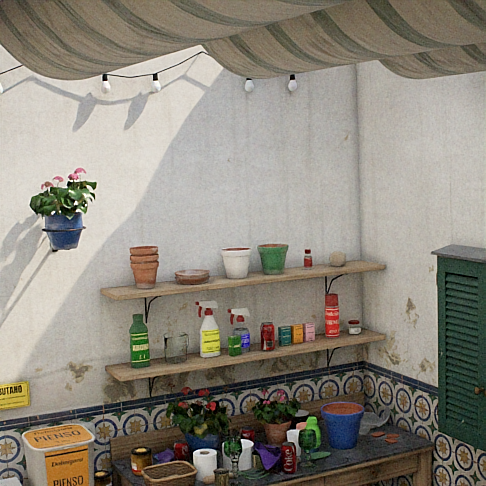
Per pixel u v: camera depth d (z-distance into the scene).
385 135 3.916
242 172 3.863
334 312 3.962
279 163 3.941
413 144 3.737
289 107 3.941
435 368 3.721
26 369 3.507
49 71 2.456
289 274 3.786
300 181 3.996
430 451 3.752
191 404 3.704
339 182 4.089
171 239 3.740
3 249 3.429
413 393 3.869
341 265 3.965
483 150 3.343
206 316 3.710
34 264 3.489
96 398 3.647
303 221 4.020
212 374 3.877
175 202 3.735
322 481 3.538
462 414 3.451
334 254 3.956
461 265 3.370
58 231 3.276
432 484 3.789
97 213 3.588
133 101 3.617
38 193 3.473
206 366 3.614
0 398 3.452
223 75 3.787
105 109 3.567
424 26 1.893
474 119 3.374
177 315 3.780
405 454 3.668
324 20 2.138
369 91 4.000
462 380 3.421
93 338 3.622
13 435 3.494
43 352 3.532
